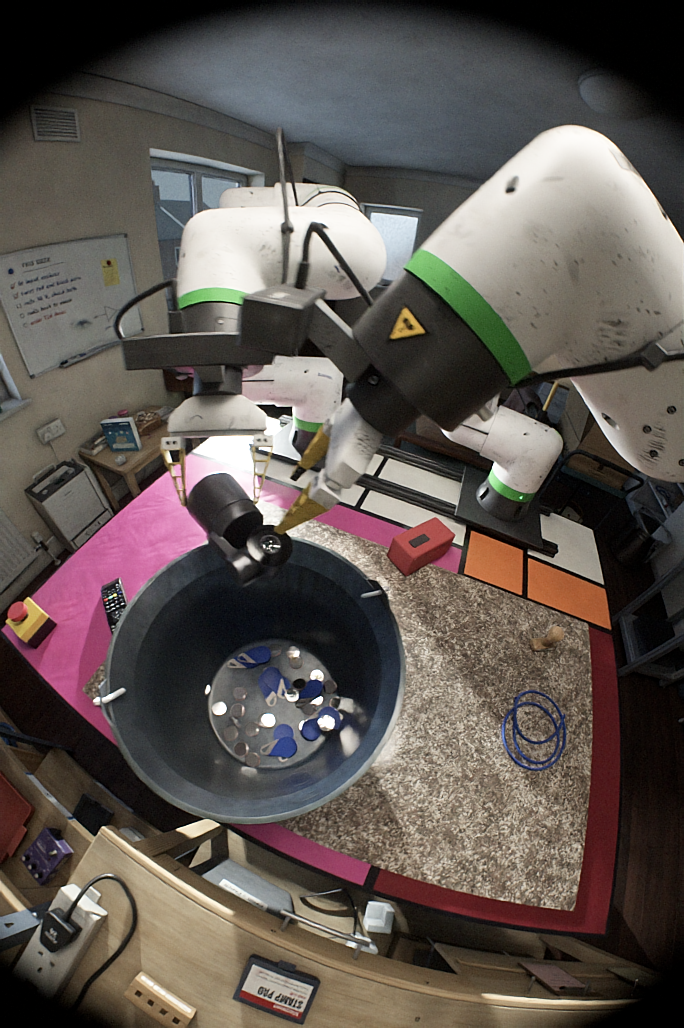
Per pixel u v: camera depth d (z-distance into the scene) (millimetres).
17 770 564
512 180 98
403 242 2795
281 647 545
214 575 414
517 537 752
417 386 162
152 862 304
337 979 224
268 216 232
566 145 76
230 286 248
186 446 2464
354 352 183
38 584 1473
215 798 232
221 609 456
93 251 1083
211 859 653
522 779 419
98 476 1683
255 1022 173
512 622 625
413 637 588
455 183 2067
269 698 480
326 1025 178
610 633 621
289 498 816
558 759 438
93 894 245
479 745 459
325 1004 199
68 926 186
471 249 117
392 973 238
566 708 501
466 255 119
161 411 1865
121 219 1111
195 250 234
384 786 412
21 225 723
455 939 592
